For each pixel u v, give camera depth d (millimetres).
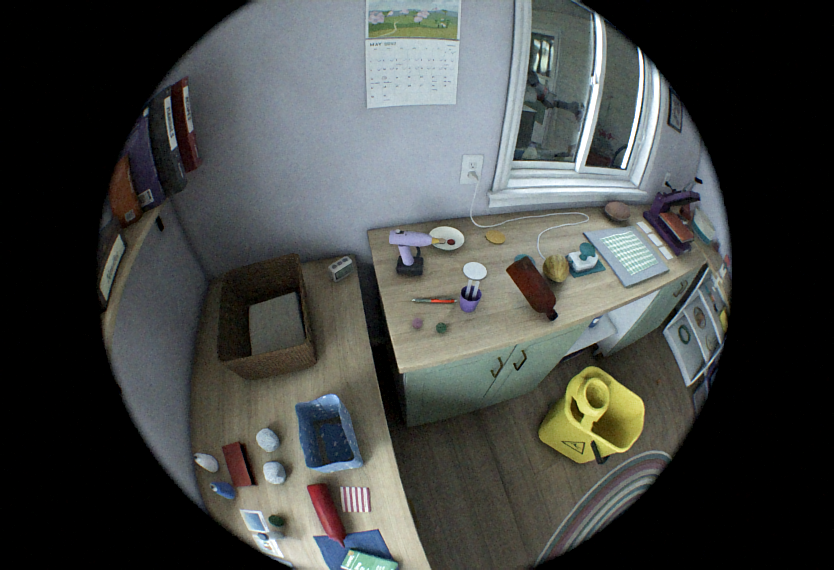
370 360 868
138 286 540
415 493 1139
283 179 879
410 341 795
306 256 1138
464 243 1078
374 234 1103
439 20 602
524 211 1243
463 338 803
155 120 338
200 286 980
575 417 1366
